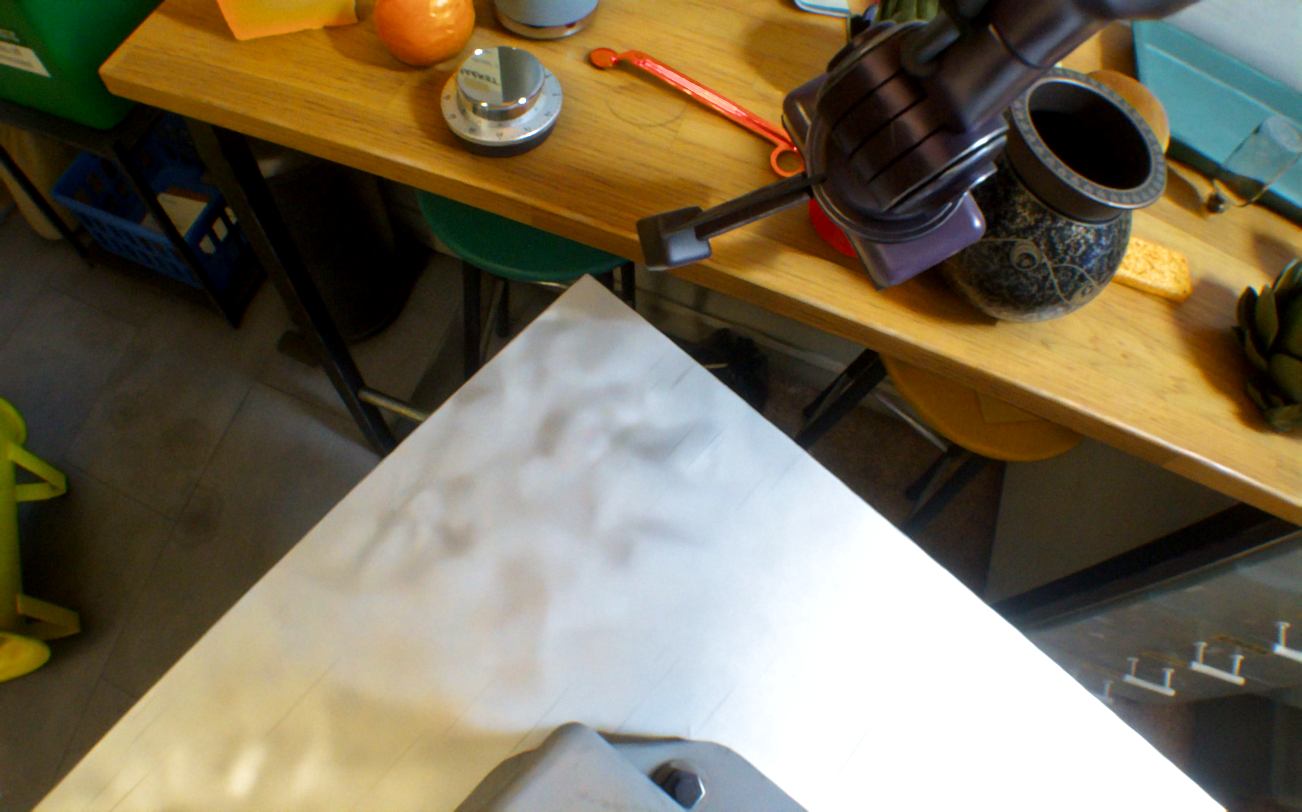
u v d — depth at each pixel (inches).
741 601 15.90
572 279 30.33
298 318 34.72
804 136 12.58
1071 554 41.11
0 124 47.46
